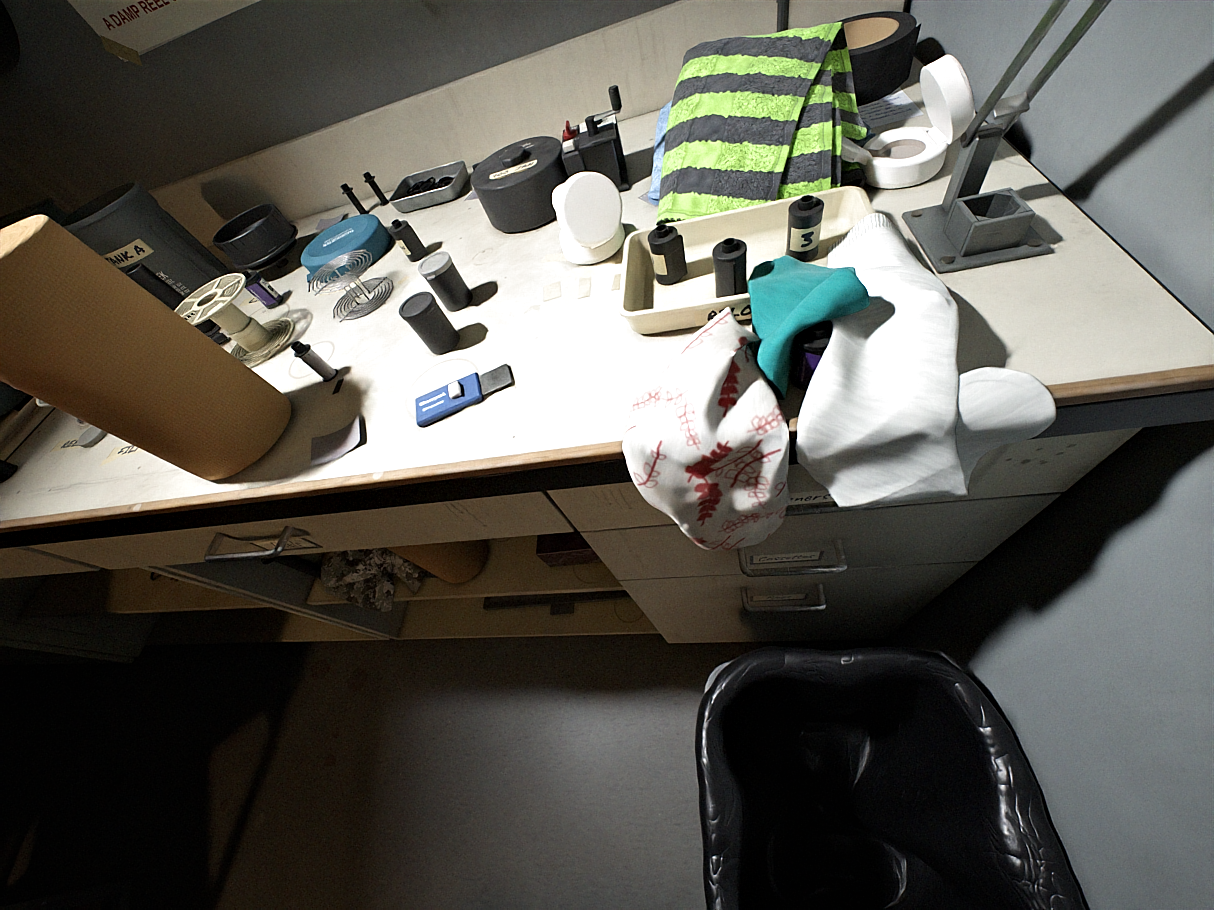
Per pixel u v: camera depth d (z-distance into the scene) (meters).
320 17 0.564
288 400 0.450
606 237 0.419
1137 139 0.289
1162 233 0.281
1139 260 0.298
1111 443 0.312
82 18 0.571
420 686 1.176
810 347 0.268
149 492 0.437
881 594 0.628
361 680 1.229
